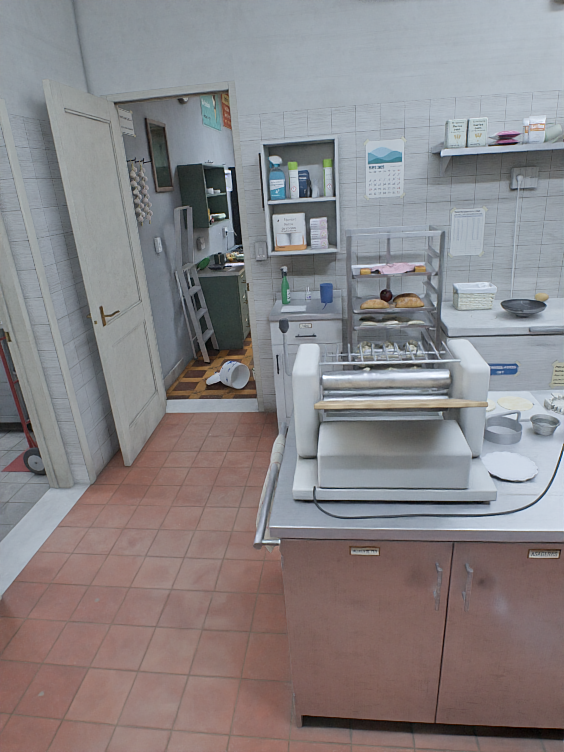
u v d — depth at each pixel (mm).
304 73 2865
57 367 2691
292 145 3014
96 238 2788
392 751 1468
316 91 2895
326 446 1225
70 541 2496
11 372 3508
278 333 3076
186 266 4733
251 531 2482
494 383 2768
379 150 2980
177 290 4669
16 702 1690
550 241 3070
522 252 3116
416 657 1341
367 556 1220
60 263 2710
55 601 2123
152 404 3574
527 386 2753
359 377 1372
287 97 2925
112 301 2978
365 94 2872
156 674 1767
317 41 2793
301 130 2987
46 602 2120
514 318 2752
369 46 2773
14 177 2310
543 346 2654
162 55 2909
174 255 4601
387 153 2981
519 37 2671
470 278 3217
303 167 3056
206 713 1620
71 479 2969
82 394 2919
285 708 1619
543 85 2747
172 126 4596
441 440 1213
